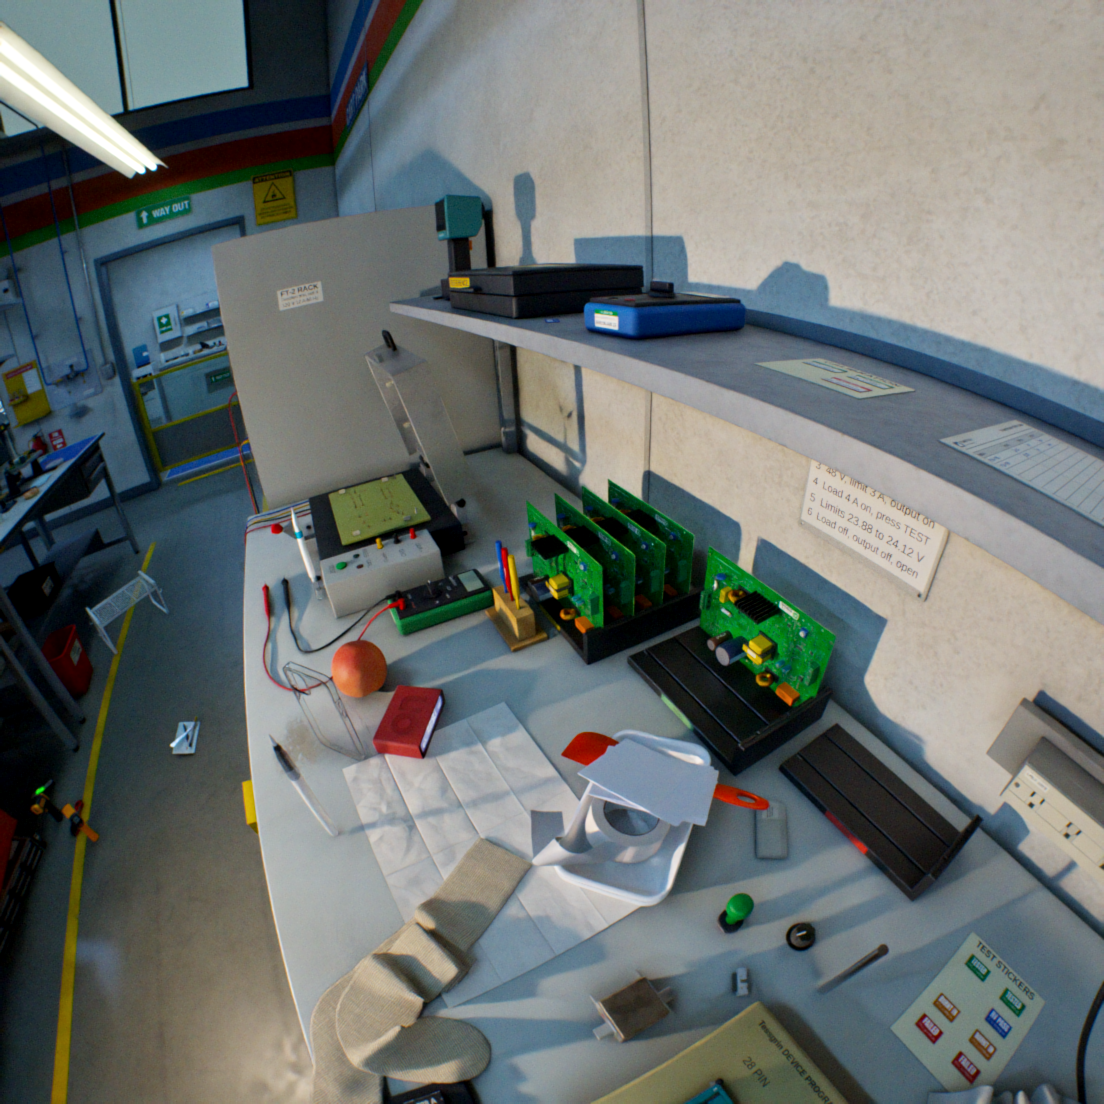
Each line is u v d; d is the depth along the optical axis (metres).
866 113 0.360
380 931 0.440
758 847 0.505
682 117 0.573
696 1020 0.357
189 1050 0.775
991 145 0.274
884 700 0.615
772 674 0.681
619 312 0.462
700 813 0.479
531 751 0.643
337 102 2.783
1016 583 0.411
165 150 2.606
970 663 0.482
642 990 0.368
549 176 0.916
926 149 0.329
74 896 1.051
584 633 0.747
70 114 1.338
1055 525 0.168
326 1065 0.306
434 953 0.402
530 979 0.403
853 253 0.462
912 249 0.398
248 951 1.053
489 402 1.456
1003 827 0.453
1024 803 0.347
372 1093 0.290
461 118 1.163
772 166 0.497
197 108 2.548
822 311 0.533
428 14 1.100
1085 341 0.279
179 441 4.037
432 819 0.560
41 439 3.118
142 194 2.697
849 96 0.364
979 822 0.426
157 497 3.795
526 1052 0.340
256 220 3.329
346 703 0.714
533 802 0.580
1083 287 0.263
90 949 0.926
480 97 1.030
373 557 0.905
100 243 2.703
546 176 0.926
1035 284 0.301
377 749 0.634
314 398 1.212
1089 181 0.219
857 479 0.253
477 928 0.446
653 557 0.775
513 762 0.629
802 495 0.663
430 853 0.522
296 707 0.705
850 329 0.509
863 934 0.400
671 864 0.471
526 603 0.812
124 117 2.277
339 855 0.513
